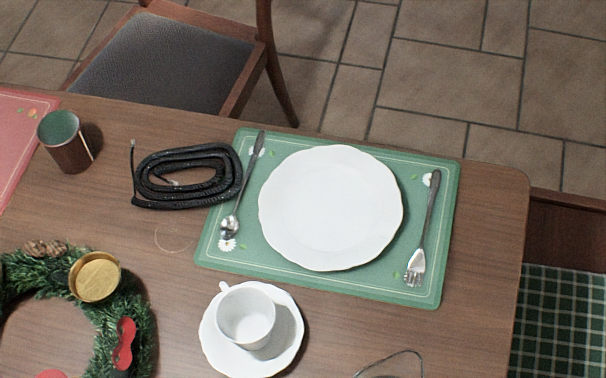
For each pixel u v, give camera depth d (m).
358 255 1.010
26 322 1.014
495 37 2.197
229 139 1.150
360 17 2.271
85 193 1.118
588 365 1.191
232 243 1.051
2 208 1.109
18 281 0.978
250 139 1.141
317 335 0.978
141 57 1.615
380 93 2.113
